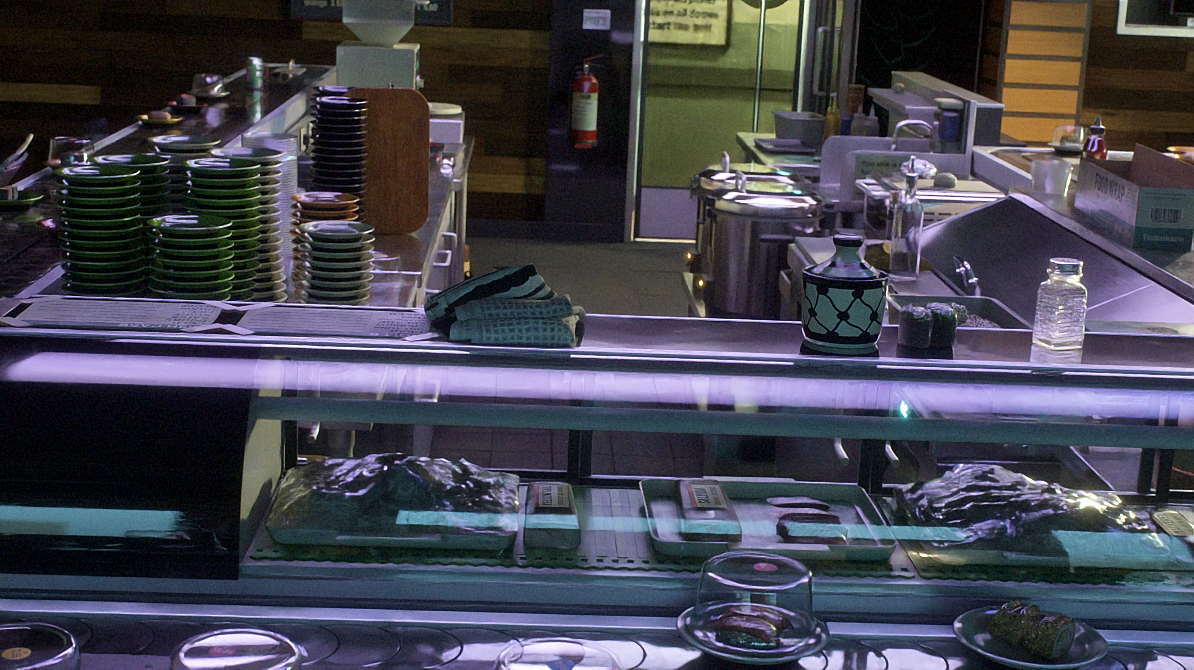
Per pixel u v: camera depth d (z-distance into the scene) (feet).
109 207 10.253
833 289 6.391
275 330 6.323
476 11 31.255
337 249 11.235
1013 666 5.476
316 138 14.814
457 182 19.817
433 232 15.902
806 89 31.747
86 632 5.571
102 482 5.814
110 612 5.705
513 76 31.547
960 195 16.359
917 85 22.425
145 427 5.878
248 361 6.079
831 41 29.729
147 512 5.810
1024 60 27.884
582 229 32.188
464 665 5.452
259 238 11.393
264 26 31.189
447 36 31.349
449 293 6.456
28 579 5.820
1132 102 28.428
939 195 16.340
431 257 16.220
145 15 31.074
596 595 5.902
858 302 6.394
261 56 31.307
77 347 6.094
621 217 32.200
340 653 5.499
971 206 16.342
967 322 11.842
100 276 10.287
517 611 5.891
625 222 32.205
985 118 19.790
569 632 5.742
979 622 5.780
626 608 5.906
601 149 31.895
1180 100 28.446
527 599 5.897
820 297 6.426
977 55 28.602
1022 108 28.061
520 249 31.165
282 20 31.176
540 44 31.437
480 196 32.041
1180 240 12.805
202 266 10.165
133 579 5.833
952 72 28.666
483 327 6.263
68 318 6.363
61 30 31.091
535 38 31.410
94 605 5.754
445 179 19.158
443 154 21.656
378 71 22.412
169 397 5.941
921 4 28.392
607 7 31.305
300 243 12.684
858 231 18.677
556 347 6.265
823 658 5.626
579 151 31.890
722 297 18.431
